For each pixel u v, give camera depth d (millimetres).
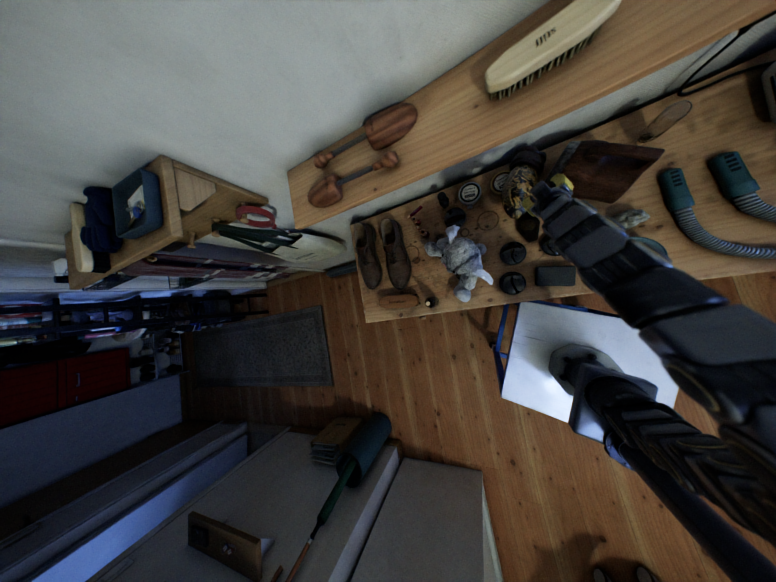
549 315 688
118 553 1679
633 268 203
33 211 605
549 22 296
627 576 1142
